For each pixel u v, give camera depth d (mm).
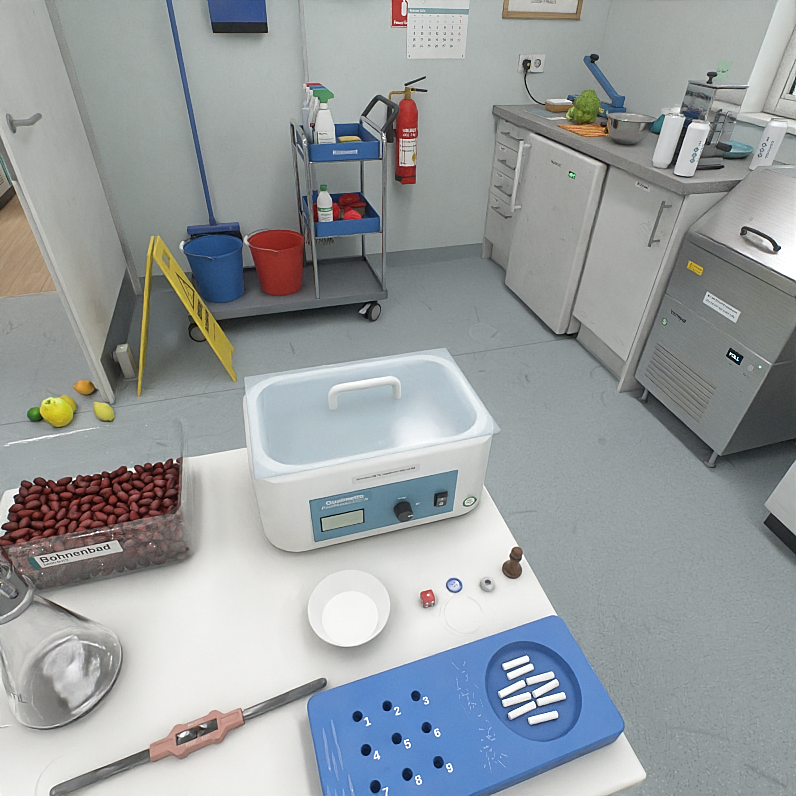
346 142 2370
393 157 2855
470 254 3364
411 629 629
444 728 517
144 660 592
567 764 519
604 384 2319
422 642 616
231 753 521
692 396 1896
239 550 713
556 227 2416
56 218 1810
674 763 1166
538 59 2756
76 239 1990
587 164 2128
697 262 1780
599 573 1556
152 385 2246
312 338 2574
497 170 2990
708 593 1509
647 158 1955
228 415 2099
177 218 2726
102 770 496
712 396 1811
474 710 531
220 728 527
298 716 550
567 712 545
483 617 643
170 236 2770
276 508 644
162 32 2243
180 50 2248
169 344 2506
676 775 1148
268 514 661
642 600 1488
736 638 1402
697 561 1595
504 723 534
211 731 526
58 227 1815
